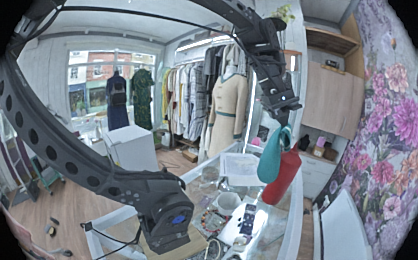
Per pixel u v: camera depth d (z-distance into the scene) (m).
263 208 0.760
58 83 0.566
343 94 0.519
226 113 0.929
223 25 1.289
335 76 0.526
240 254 0.400
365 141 0.331
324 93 0.664
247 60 1.032
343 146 0.690
